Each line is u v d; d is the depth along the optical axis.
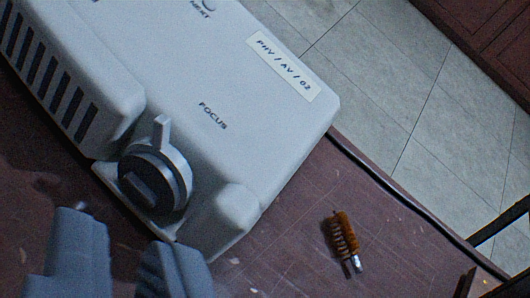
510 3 3.389
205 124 0.419
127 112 0.387
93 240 0.091
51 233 0.090
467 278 0.599
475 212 2.392
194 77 0.449
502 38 3.465
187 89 0.434
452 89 3.152
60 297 0.066
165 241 0.405
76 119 0.396
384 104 2.593
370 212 0.610
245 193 0.393
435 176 2.416
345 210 0.588
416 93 2.858
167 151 0.395
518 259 2.306
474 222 2.328
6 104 0.405
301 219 0.539
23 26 0.391
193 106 0.424
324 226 0.551
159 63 0.433
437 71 3.198
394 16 3.367
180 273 0.094
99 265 0.083
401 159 2.355
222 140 0.418
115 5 0.446
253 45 0.531
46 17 0.388
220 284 0.422
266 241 0.490
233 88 0.470
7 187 0.352
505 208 2.570
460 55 3.580
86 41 0.396
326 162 0.629
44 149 0.404
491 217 2.438
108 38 0.415
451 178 2.481
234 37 0.522
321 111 0.524
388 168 2.253
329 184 0.605
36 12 0.388
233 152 0.416
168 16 0.482
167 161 0.391
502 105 3.439
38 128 0.414
